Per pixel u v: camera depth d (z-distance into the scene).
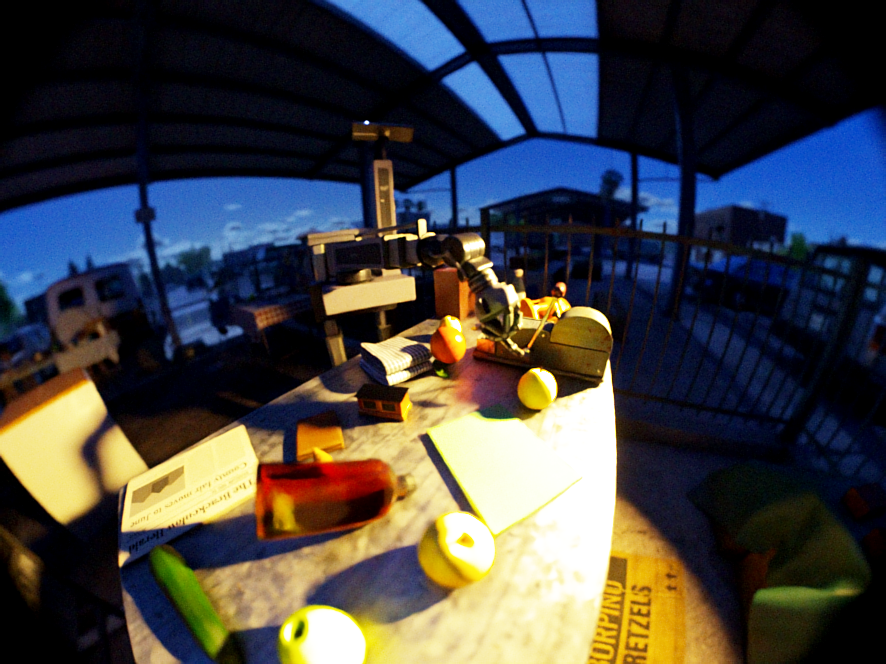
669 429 1.052
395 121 5.461
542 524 0.252
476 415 0.464
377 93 3.938
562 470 0.320
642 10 1.092
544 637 0.125
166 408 1.479
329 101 3.878
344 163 6.901
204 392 1.792
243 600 0.136
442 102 4.968
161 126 2.077
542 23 2.077
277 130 3.997
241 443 0.372
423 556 0.187
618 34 1.739
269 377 2.108
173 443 1.124
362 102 4.279
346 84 3.513
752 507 0.379
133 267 2.661
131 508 0.170
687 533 0.580
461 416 0.479
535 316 0.821
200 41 1.144
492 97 4.968
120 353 2.832
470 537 0.191
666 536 0.611
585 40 2.140
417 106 4.966
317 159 6.044
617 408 1.299
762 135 1.792
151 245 2.182
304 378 2.096
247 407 1.636
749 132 2.003
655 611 0.356
